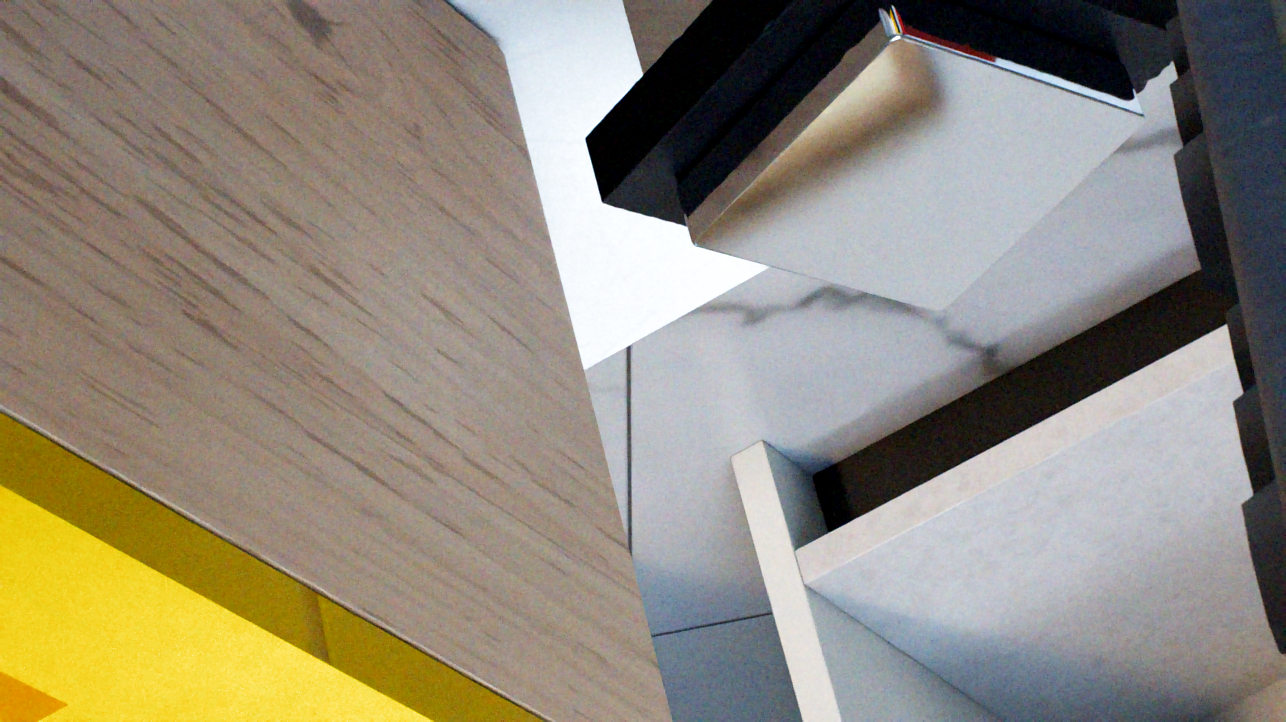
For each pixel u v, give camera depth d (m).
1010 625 1.571
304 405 0.379
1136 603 1.581
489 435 0.418
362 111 0.432
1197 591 1.585
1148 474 1.487
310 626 0.355
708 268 0.545
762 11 0.402
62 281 0.344
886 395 1.535
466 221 0.444
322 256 0.401
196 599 0.339
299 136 0.412
